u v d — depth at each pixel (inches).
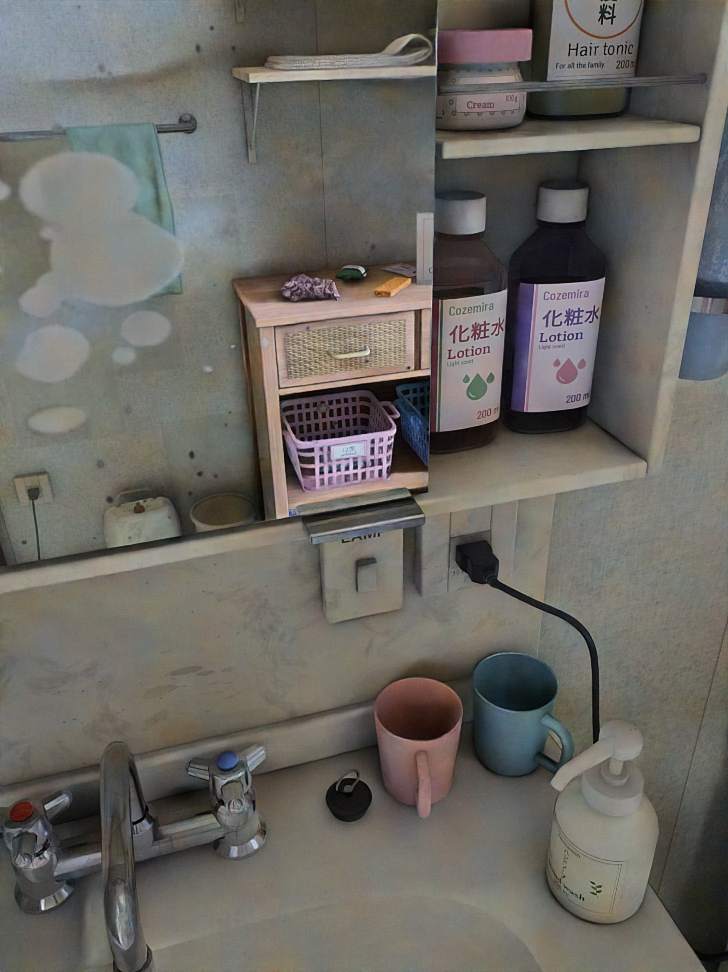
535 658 28.56
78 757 26.22
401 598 26.08
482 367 20.10
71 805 26.58
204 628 25.24
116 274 14.74
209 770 24.66
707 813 40.01
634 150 19.12
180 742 27.18
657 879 41.66
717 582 31.99
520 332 20.58
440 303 18.96
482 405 20.64
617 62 17.47
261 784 28.23
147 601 24.16
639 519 29.12
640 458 20.78
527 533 27.25
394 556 25.16
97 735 26.02
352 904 24.70
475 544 25.47
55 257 14.31
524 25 19.52
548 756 29.04
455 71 16.33
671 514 29.46
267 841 26.27
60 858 24.26
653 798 37.98
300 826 26.73
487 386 20.45
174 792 27.65
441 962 25.71
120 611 24.05
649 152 18.60
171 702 26.26
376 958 25.81
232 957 24.46
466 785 28.02
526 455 21.02
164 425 16.39
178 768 27.18
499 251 22.11
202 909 24.30
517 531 27.08
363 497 18.62
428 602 27.43
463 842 26.09
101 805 20.27
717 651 34.09
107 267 14.64
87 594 23.46
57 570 17.18
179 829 25.08
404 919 25.15
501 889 24.67
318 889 24.80
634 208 19.48
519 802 27.37
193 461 16.95
